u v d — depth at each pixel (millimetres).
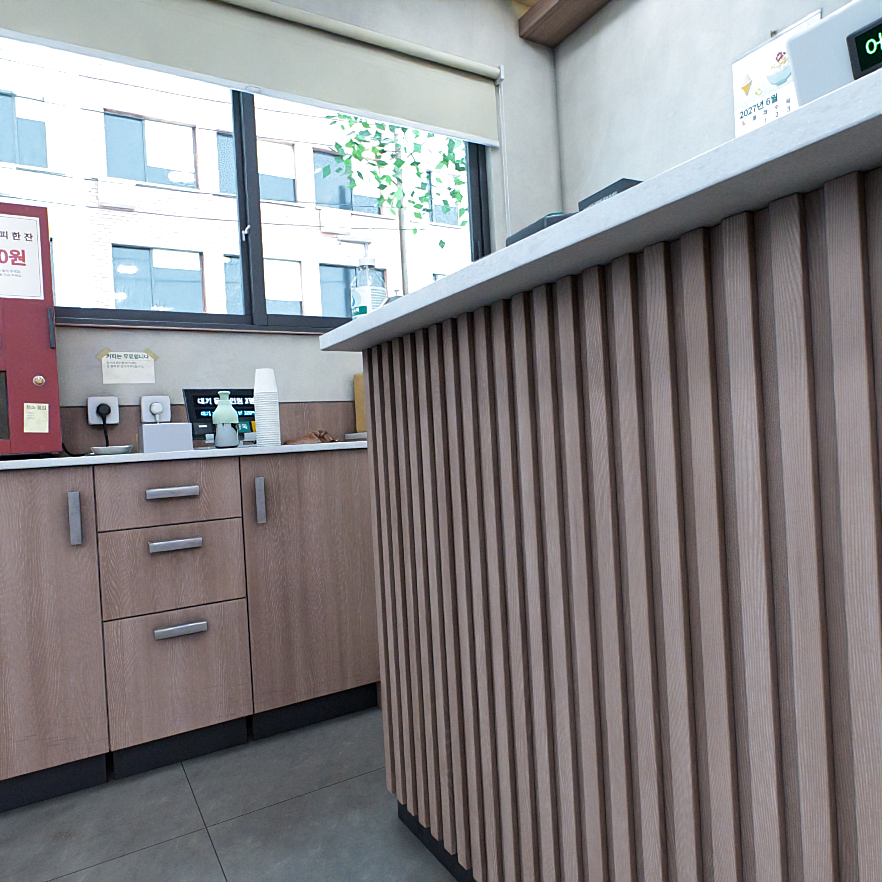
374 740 1830
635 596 765
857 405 541
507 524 980
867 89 440
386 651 1401
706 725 688
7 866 1352
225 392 1835
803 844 601
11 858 1379
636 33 2575
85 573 1610
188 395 1927
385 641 1400
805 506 583
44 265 1584
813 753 588
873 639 539
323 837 1392
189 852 1366
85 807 1563
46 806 1578
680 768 720
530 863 974
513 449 967
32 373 1567
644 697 761
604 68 2730
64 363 1970
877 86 435
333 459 1947
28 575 1549
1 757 1514
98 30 2021
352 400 2446
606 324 795
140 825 1475
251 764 1730
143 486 1681
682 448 710
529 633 967
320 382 2384
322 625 1918
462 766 1142
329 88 2408
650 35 2516
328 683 1924
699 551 684
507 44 2858
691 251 673
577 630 856
